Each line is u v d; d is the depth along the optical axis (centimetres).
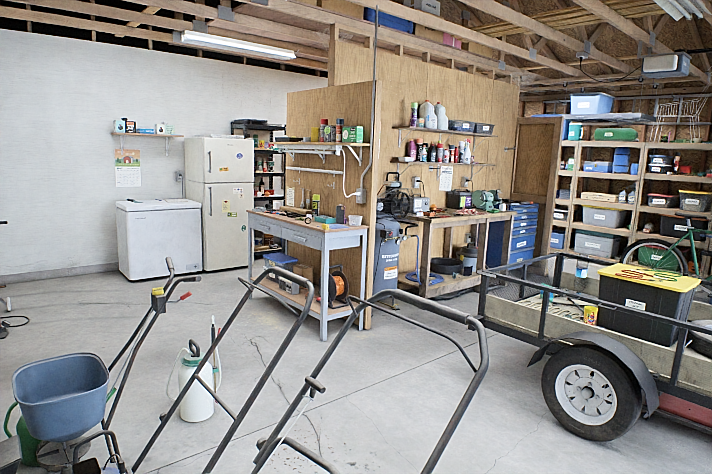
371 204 361.4
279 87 627.9
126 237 473.0
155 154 535.7
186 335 354.3
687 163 606.2
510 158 594.7
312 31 445.5
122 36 485.9
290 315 408.4
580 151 664.8
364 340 360.2
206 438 228.2
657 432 245.2
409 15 363.9
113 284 474.4
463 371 313.5
